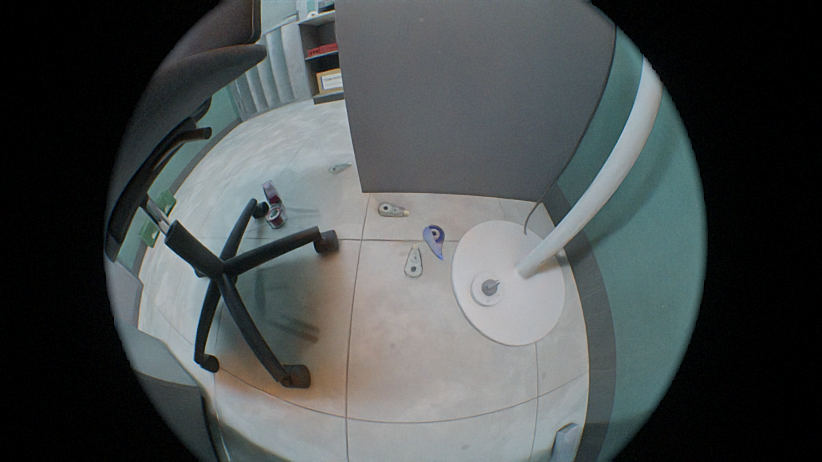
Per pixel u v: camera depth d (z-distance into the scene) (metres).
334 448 0.180
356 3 0.115
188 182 0.740
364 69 0.244
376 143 0.394
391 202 0.511
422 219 0.479
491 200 0.526
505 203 0.522
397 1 0.119
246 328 0.223
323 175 0.587
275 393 0.232
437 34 0.180
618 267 0.222
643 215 0.145
